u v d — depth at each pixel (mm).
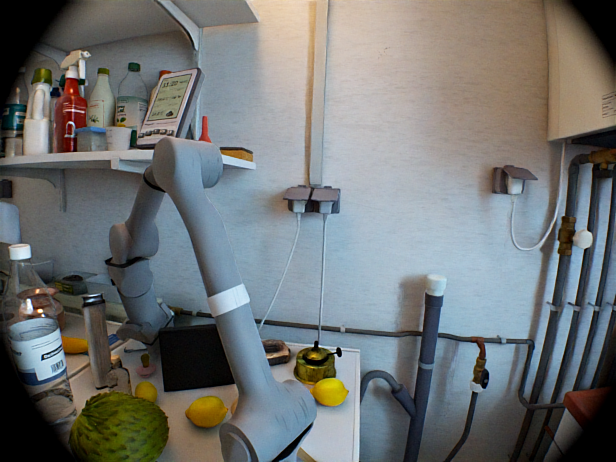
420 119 741
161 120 580
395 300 804
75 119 606
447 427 827
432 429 834
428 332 738
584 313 735
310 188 776
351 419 505
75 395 489
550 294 744
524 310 759
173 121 568
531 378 776
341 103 763
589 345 697
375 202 781
